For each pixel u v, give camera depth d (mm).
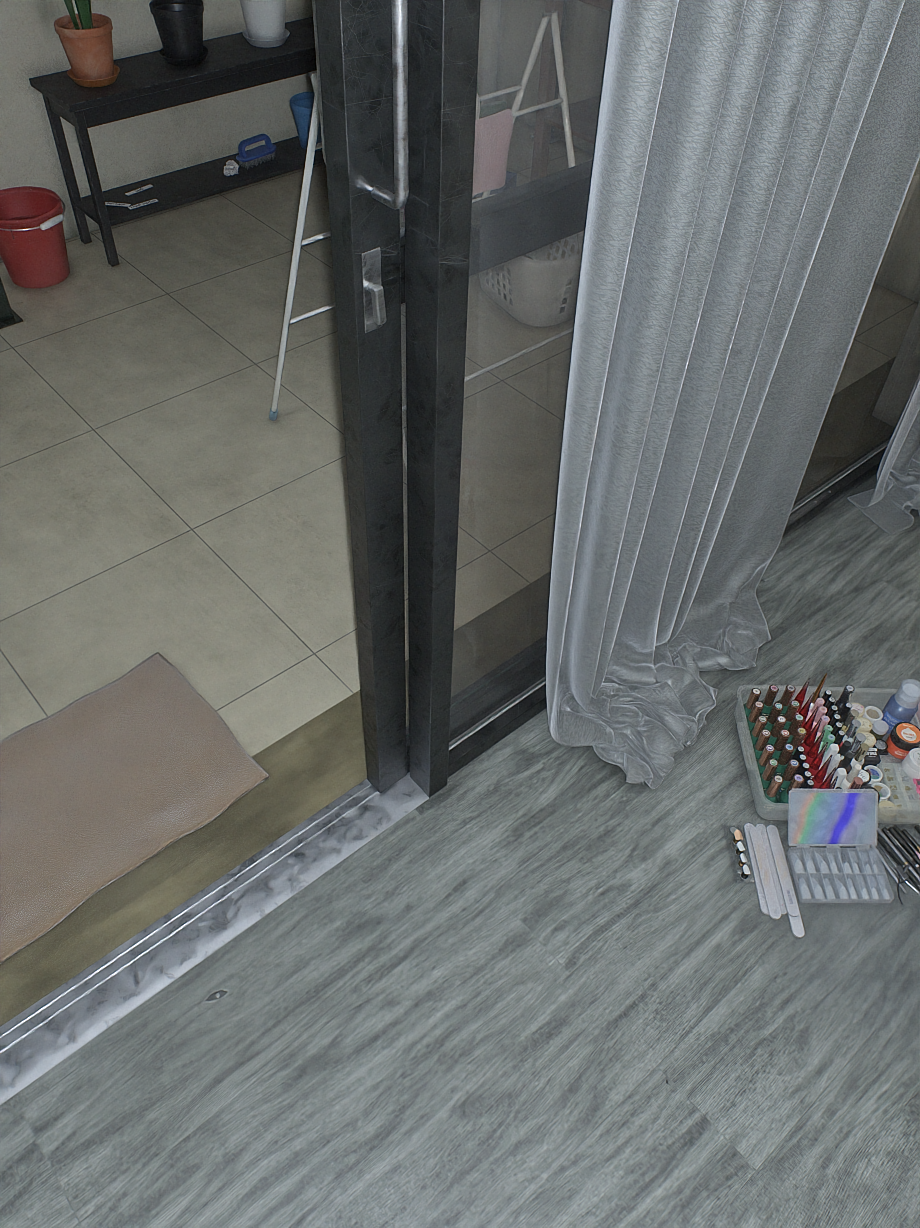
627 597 1840
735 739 1924
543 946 1622
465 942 1623
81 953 1590
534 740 1908
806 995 1579
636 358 1268
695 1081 1484
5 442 2496
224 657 2029
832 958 1623
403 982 1574
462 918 1652
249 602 2138
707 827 1786
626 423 1343
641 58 952
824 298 1644
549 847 1749
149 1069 1472
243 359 2786
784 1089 1479
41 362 2746
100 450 2485
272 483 2416
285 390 2688
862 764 1847
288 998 1551
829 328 1709
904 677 2046
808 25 1065
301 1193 1366
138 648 2038
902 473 2446
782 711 1928
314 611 2125
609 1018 1545
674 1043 1521
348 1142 1412
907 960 1624
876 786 1843
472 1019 1537
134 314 2934
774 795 1774
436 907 1664
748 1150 1421
